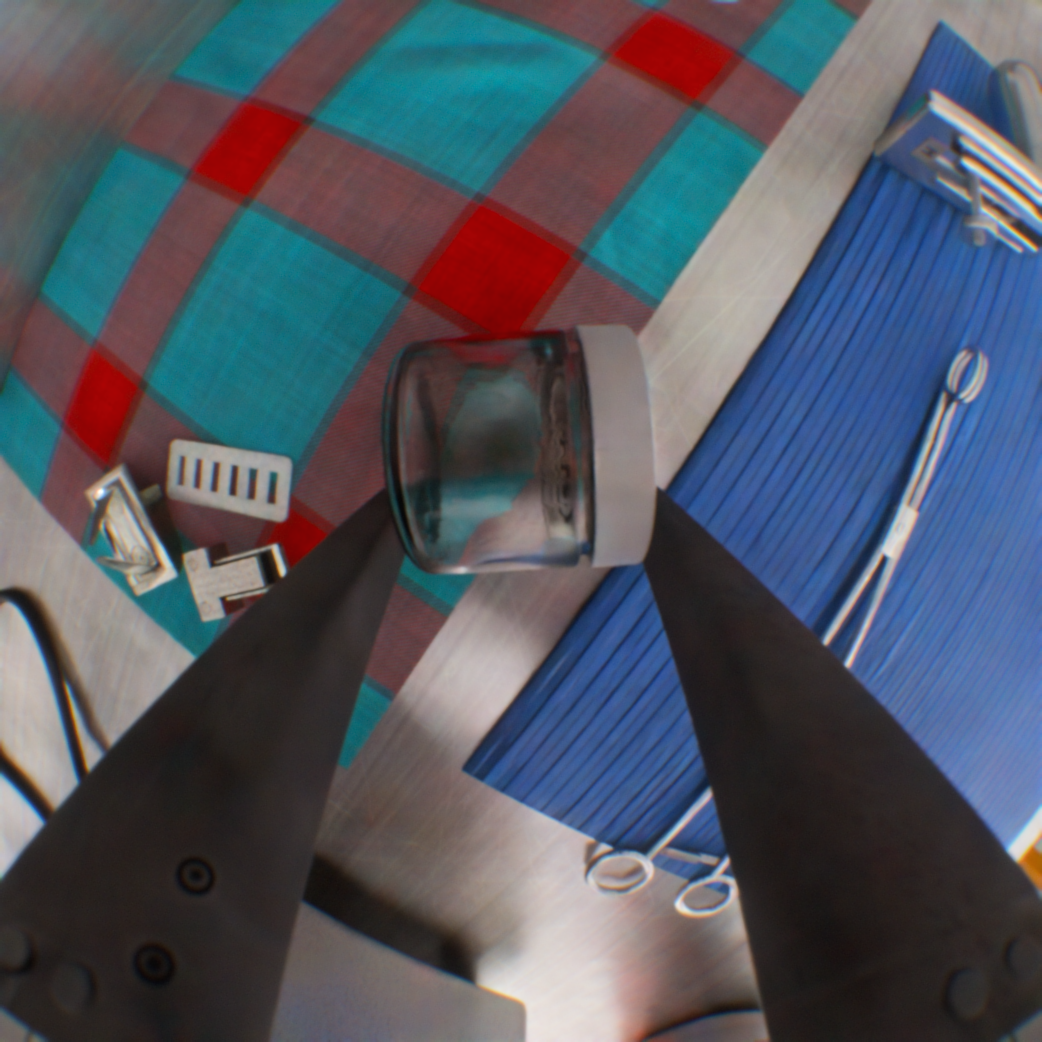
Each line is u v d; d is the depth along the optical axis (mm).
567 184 130
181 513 148
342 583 74
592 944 170
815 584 143
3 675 165
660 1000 177
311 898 171
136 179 131
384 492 108
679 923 167
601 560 103
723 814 56
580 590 148
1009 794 154
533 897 166
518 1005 155
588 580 148
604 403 86
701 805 150
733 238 132
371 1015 121
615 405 86
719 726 61
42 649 153
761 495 140
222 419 143
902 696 148
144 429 144
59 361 141
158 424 144
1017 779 153
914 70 115
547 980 175
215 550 142
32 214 111
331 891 170
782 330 133
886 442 136
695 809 150
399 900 169
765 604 70
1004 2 95
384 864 166
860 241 127
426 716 156
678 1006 178
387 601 95
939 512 138
